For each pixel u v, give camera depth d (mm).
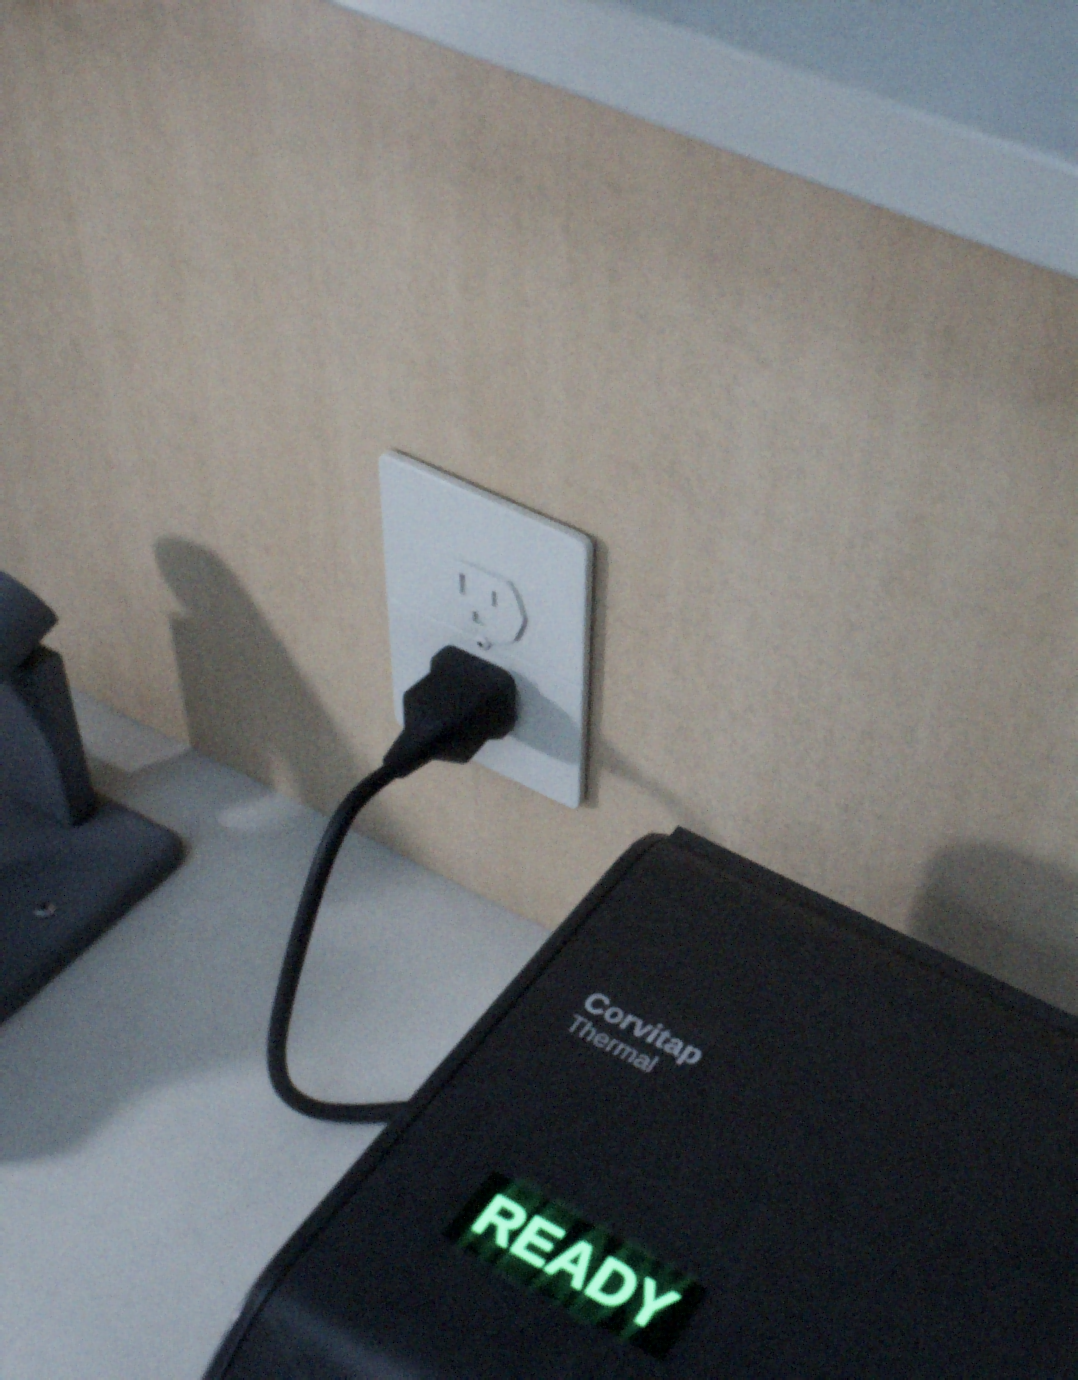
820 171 382
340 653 667
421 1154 442
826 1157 456
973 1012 496
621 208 490
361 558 629
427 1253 424
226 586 676
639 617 580
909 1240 442
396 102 505
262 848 721
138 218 581
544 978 485
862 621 536
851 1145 459
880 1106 469
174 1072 643
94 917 671
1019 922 580
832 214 460
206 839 721
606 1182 443
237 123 537
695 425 522
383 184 524
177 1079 641
